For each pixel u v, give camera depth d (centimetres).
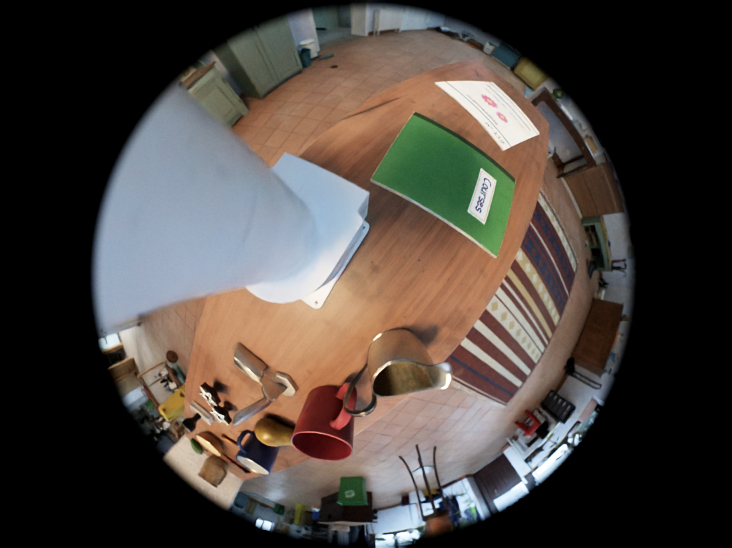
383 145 21.8
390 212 22.5
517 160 21.9
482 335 125.6
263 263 7.9
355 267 22.9
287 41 47.0
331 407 19.1
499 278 23.3
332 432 14.8
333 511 96.9
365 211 19.6
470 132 21.6
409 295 23.2
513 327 126.0
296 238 10.4
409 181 21.5
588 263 124.5
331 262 15.3
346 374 23.9
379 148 21.9
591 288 127.7
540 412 136.1
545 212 119.2
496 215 21.8
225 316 23.2
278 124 112.3
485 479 114.4
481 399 131.3
